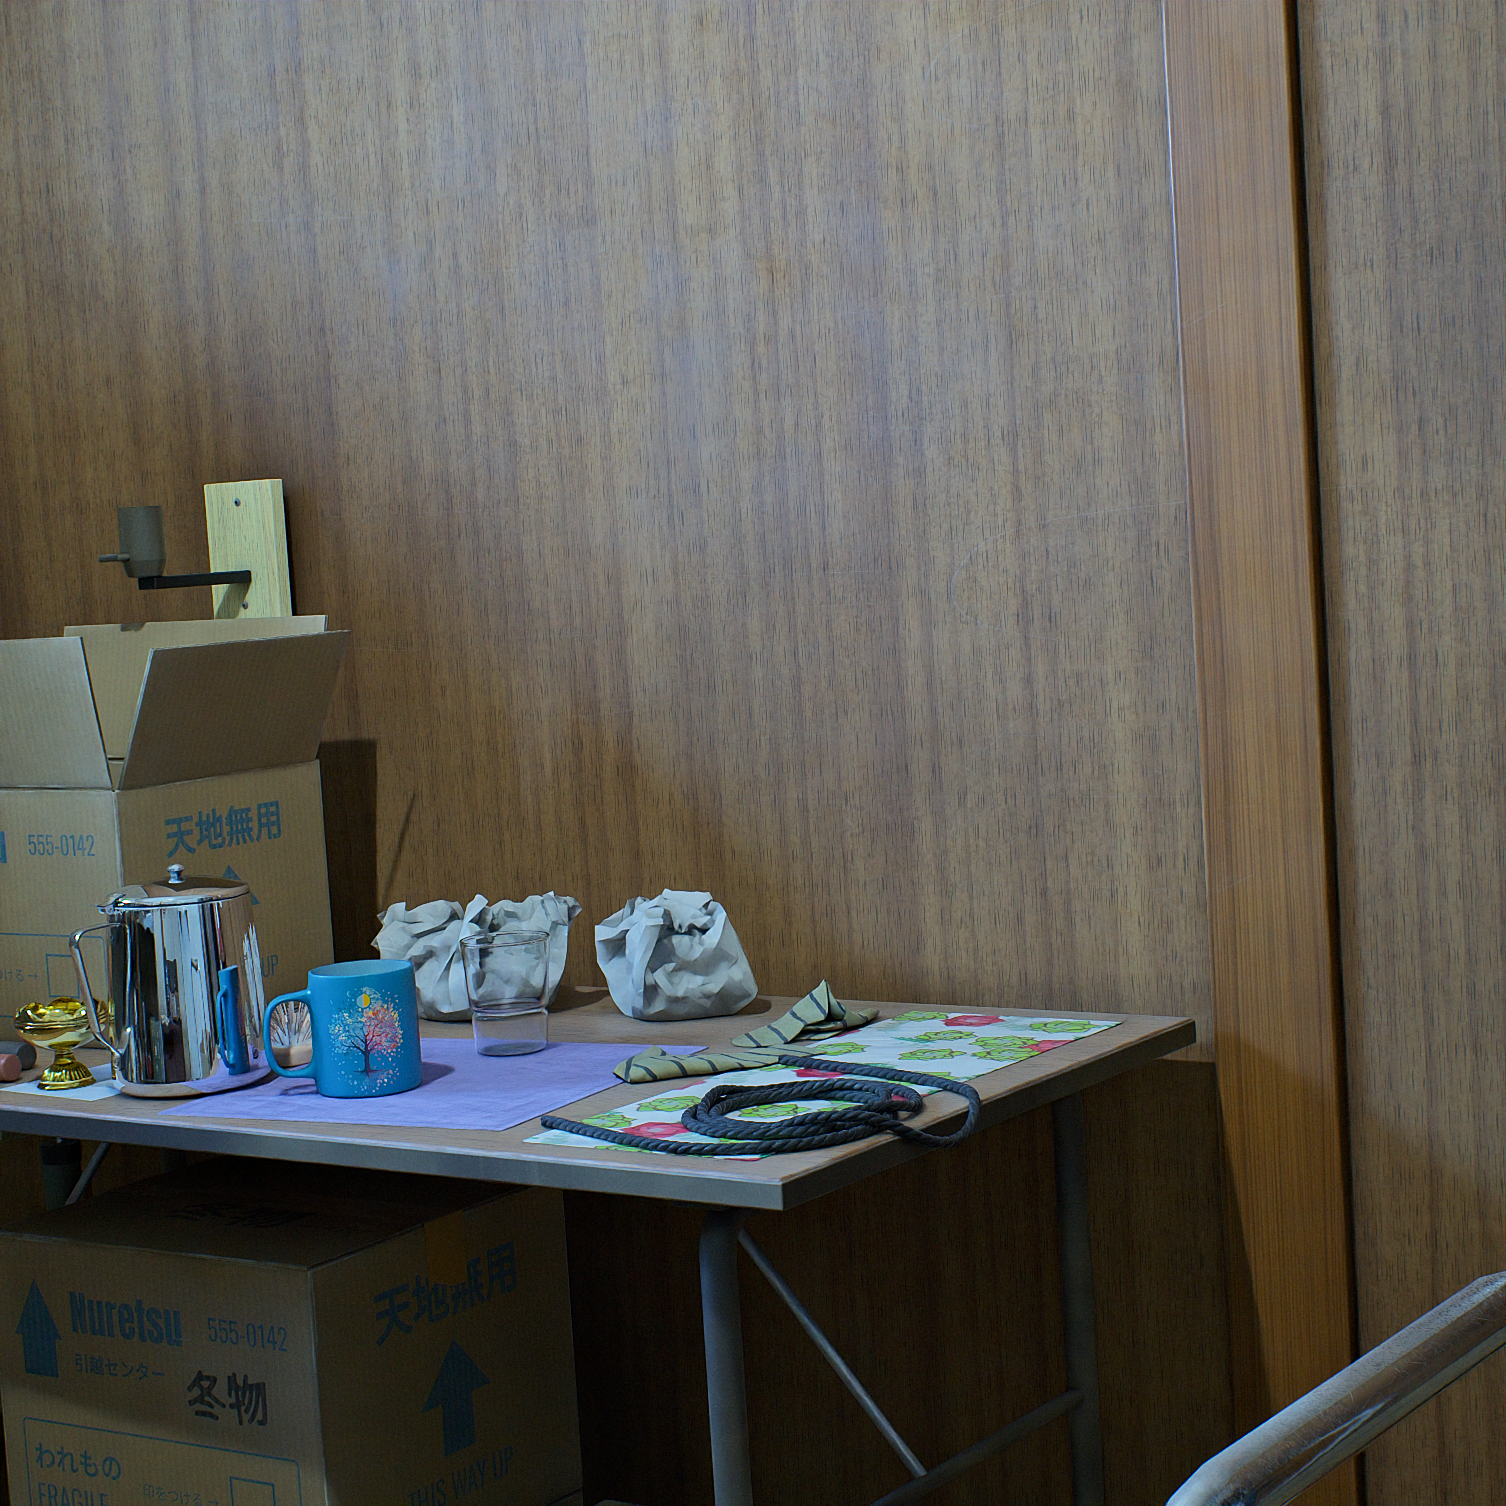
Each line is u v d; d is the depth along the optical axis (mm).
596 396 2864
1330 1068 2475
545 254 2882
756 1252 2414
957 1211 2722
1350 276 2409
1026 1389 2699
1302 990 2482
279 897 2842
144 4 3157
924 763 2692
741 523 2781
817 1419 2839
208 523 3126
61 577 3323
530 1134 2205
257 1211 2679
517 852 2981
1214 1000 2530
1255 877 2496
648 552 2847
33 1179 3457
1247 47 2422
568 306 2872
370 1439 2530
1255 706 2480
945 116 2610
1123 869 2586
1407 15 2359
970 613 2648
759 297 2743
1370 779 2444
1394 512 2408
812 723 2759
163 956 2418
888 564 2692
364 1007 2375
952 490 2646
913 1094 2222
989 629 2639
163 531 2984
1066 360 2566
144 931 2421
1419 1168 2455
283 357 3095
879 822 2727
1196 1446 2604
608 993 2843
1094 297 2544
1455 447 2373
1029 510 2603
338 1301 2496
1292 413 2433
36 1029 2489
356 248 3021
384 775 3074
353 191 3015
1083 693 2591
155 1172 3336
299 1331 2479
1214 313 2464
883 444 2682
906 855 2714
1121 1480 2652
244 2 3074
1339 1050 2478
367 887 3104
